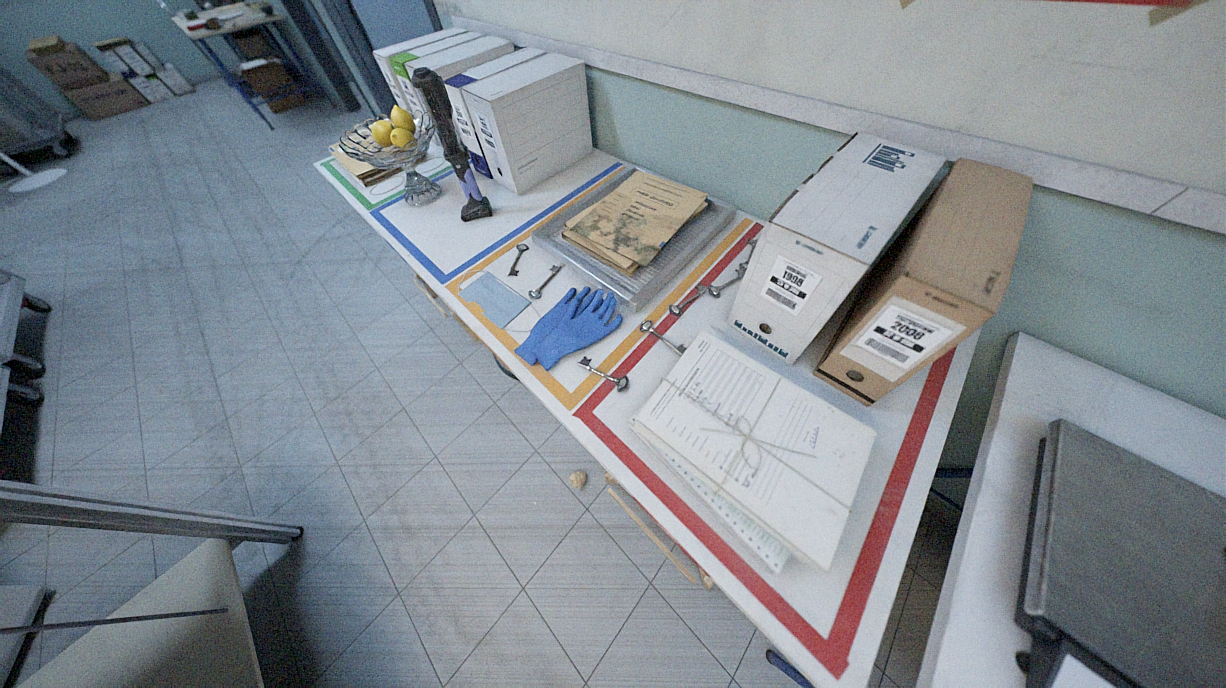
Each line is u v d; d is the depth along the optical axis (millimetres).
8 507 629
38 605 1086
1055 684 356
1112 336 568
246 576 1123
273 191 2648
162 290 2024
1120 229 496
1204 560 390
